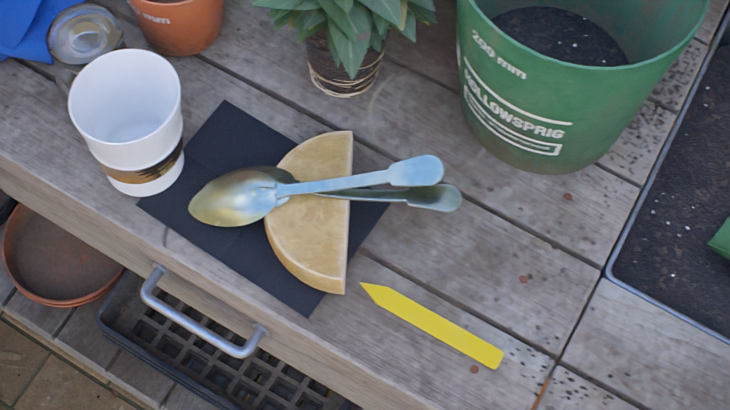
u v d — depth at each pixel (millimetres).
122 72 876
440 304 870
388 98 963
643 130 959
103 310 1444
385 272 882
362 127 947
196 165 919
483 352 850
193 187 909
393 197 866
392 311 863
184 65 971
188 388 1434
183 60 973
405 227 901
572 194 924
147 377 1495
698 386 845
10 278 1557
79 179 911
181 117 880
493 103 857
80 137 930
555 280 885
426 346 852
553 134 854
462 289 877
